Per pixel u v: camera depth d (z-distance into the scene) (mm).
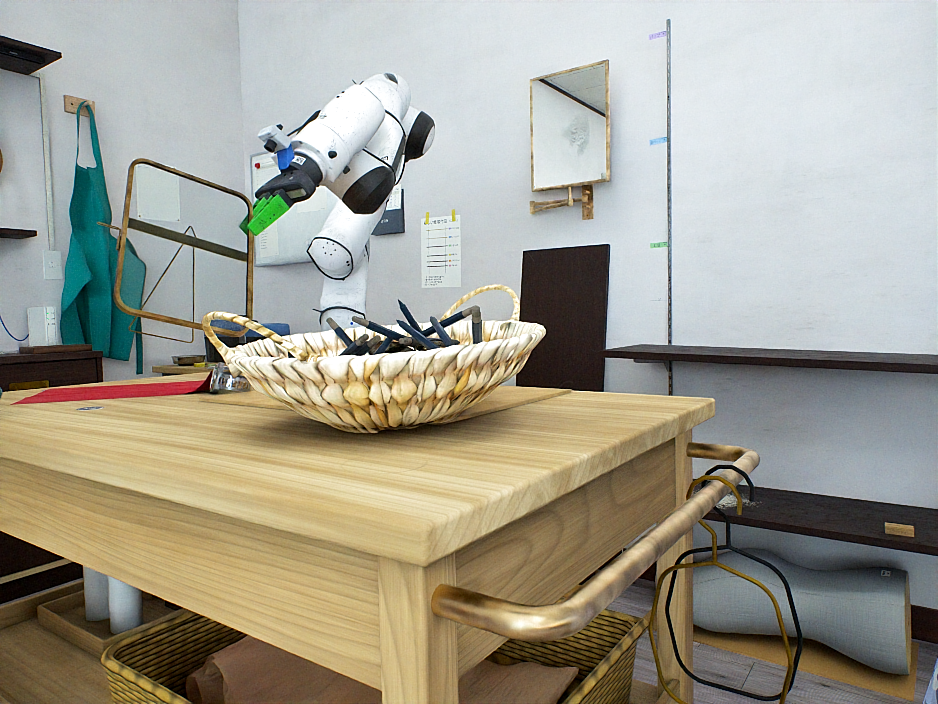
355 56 3013
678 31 2181
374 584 424
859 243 1922
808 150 1983
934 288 1826
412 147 1480
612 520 646
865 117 1895
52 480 685
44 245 2734
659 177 2246
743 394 2131
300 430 662
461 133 2703
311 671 836
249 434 646
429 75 2779
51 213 2743
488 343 557
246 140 3495
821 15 1943
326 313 1576
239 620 511
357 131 1056
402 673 401
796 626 630
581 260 2398
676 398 831
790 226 2023
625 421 671
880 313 1902
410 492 424
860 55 1893
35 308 2512
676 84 2195
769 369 2082
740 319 2123
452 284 2774
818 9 1946
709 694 1645
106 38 2926
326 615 453
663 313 2266
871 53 1877
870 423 1933
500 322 774
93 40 2881
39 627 1071
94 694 875
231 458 538
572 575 575
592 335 2349
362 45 2985
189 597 549
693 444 803
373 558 423
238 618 512
